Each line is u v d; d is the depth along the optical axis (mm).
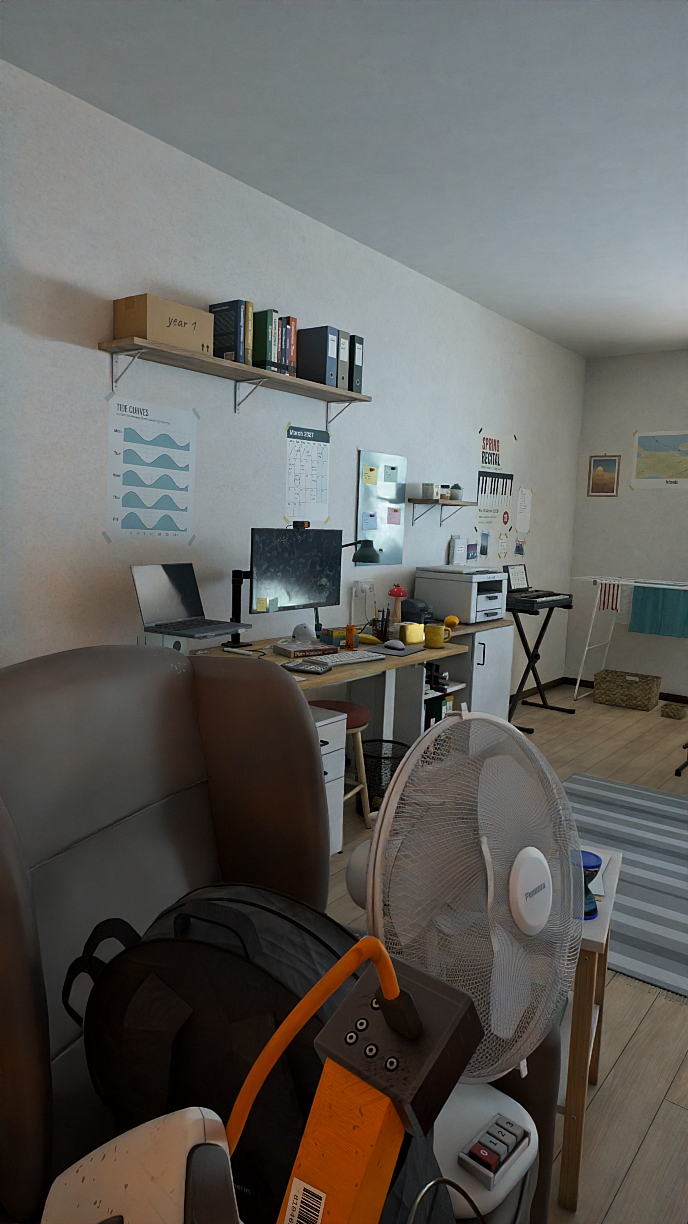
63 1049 950
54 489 2549
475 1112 1067
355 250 3659
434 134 2623
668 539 5736
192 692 1292
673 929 2476
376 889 836
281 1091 683
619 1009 2063
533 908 938
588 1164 1557
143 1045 745
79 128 2493
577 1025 1413
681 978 2207
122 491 2758
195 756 1272
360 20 2038
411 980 275
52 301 2479
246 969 703
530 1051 943
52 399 2512
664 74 2226
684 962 2289
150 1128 251
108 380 2670
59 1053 944
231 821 1300
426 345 4221
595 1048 1769
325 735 2702
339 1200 240
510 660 4359
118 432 2722
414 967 280
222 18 2052
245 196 3082
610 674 5856
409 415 4158
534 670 5165
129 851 1110
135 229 2696
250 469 3254
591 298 4433
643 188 2976
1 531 2420
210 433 3059
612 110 2429
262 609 2937
